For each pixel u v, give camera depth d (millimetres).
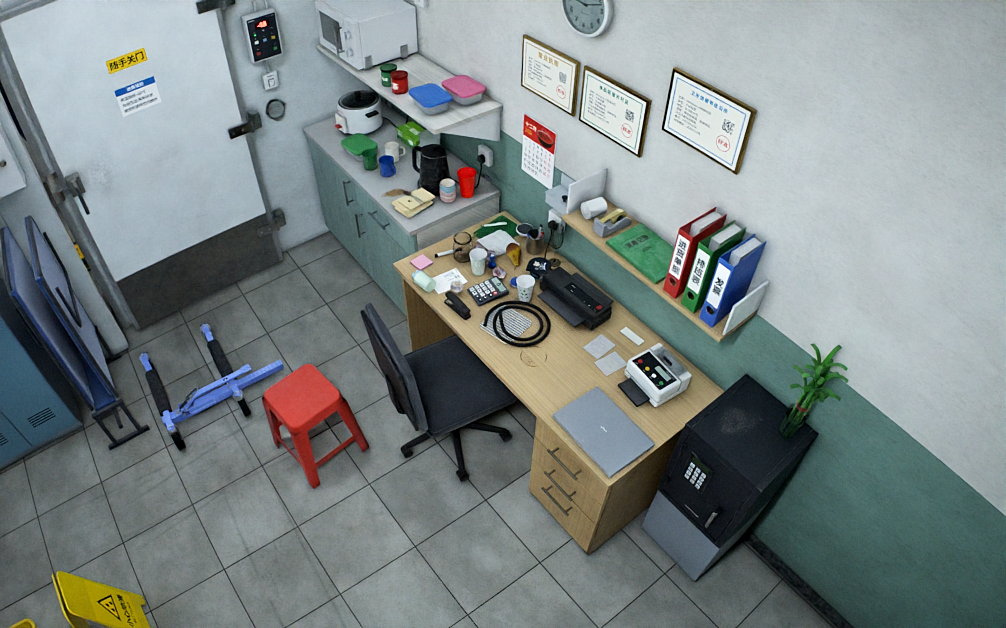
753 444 2136
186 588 2575
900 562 2054
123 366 3435
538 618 2572
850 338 1887
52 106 2556
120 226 3165
